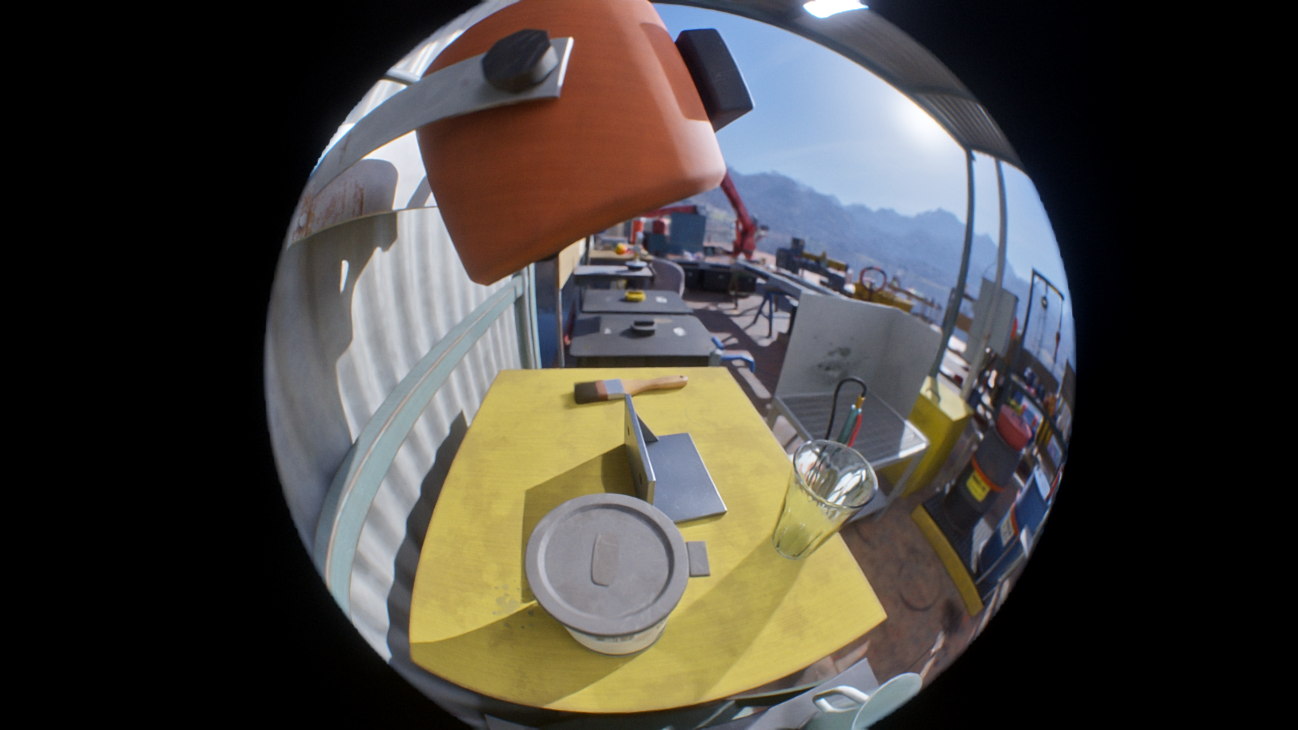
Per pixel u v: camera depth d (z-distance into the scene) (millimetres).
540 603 122
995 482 778
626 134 120
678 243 5901
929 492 1459
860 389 1484
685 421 487
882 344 1366
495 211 126
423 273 359
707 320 4120
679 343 1494
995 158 606
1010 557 408
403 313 314
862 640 704
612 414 484
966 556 788
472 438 384
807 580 246
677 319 1822
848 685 188
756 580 251
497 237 134
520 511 296
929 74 373
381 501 218
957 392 2942
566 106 102
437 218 375
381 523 208
